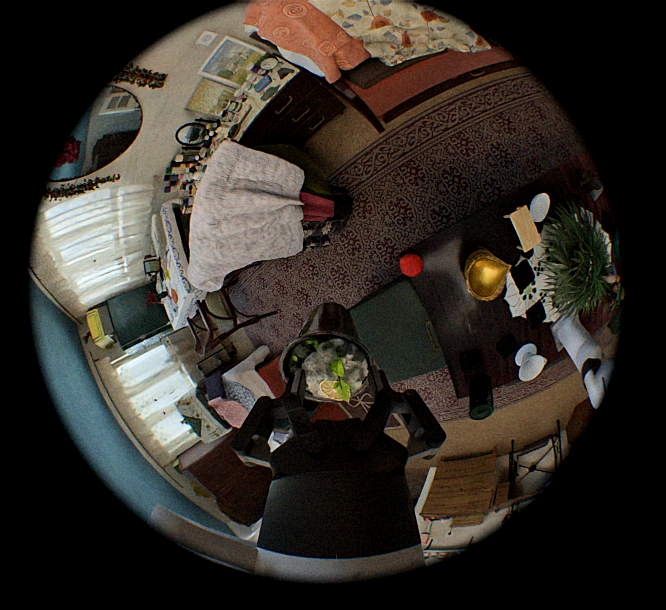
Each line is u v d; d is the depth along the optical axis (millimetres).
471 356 475
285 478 56
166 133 634
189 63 279
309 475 55
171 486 936
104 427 573
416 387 1284
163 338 2134
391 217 1058
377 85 477
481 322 450
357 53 300
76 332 885
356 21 139
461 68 309
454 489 764
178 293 1205
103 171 435
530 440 669
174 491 874
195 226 501
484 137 586
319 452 81
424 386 1245
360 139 979
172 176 950
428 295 524
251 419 111
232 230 547
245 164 476
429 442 81
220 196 459
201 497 1174
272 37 195
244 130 722
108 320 1224
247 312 2103
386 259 1153
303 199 707
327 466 76
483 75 327
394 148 899
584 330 151
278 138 911
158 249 1087
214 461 1454
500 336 419
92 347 1131
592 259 104
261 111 640
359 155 1018
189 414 1594
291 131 899
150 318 1718
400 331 789
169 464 1231
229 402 1703
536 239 259
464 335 489
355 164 1052
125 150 475
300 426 103
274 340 1987
